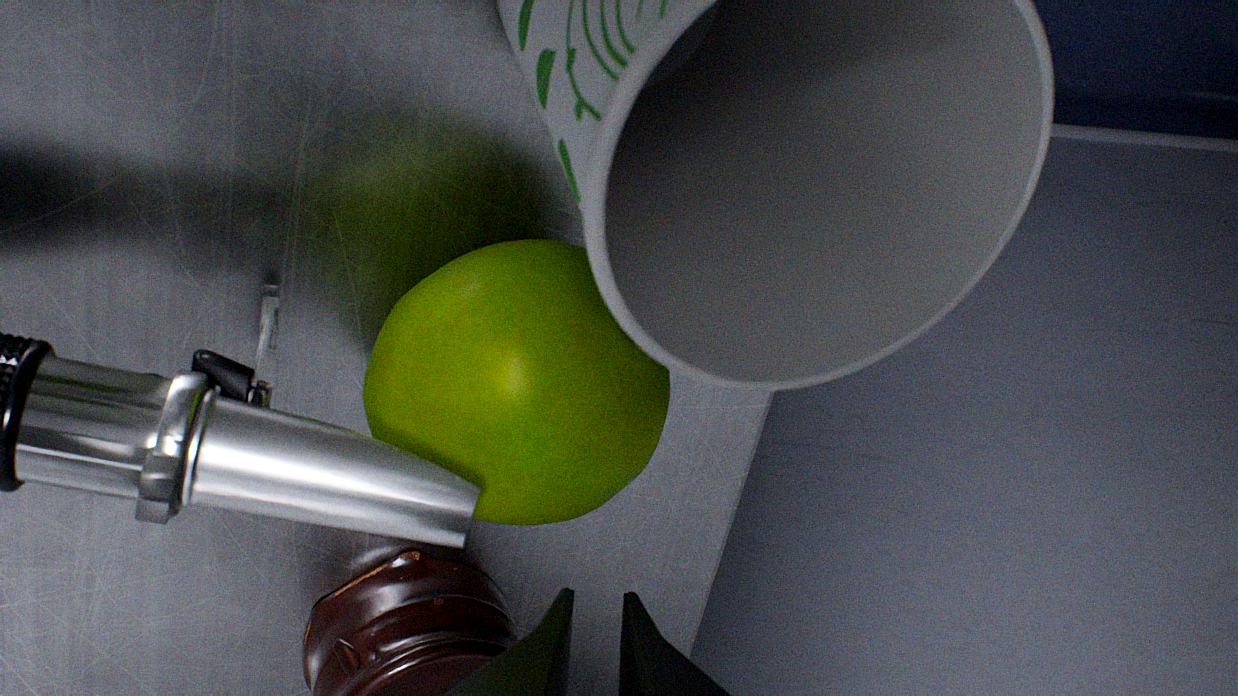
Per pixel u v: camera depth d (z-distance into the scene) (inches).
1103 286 38.51
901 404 29.40
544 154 11.82
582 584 15.13
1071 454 29.05
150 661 13.57
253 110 10.69
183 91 10.41
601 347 10.47
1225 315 38.55
